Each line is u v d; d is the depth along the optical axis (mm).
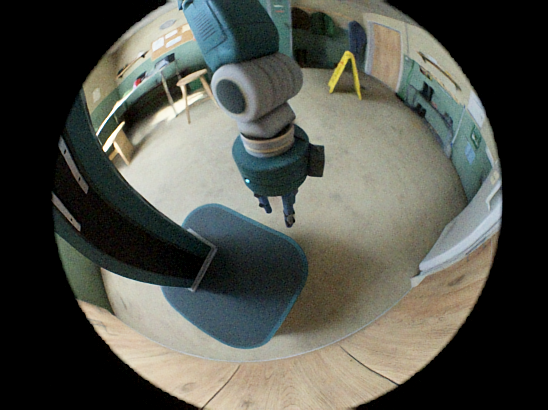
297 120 1120
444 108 673
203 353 396
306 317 549
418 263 584
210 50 82
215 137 1071
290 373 208
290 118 168
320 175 225
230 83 102
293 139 191
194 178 907
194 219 506
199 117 1242
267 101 117
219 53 83
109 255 101
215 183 882
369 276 613
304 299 594
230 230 487
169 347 339
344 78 1730
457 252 207
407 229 699
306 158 200
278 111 156
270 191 216
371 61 1834
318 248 702
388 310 478
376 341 221
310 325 526
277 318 357
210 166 943
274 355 436
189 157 996
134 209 163
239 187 863
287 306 376
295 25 1139
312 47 1743
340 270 645
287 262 438
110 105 689
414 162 939
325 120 1123
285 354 439
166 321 476
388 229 714
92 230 64
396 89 1706
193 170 938
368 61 1855
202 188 871
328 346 427
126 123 1409
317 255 687
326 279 631
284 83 116
